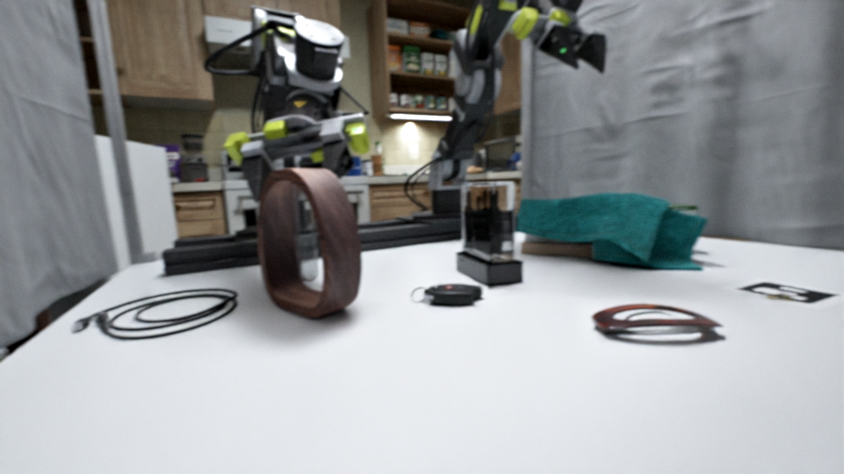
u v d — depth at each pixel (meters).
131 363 0.283
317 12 2.202
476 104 0.720
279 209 0.403
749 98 0.656
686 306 0.354
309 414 0.210
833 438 0.175
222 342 0.315
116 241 1.175
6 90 0.401
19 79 0.432
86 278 0.531
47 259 0.456
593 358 0.261
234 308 0.405
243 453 0.181
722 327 0.303
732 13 0.655
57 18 0.524
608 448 0.174
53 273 0.466
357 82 2.681
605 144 0.902
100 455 0.184
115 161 0.656
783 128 0.606
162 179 1.465
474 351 0.279
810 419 0.188
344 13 2.582
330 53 0.410
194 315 0.379
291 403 0.222
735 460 0.164
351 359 0.274
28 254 0.409
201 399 0.230
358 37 2.646
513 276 0.452
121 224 1.204
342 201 0.352
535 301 0.386
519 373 0.245
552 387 0.227
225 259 0.610
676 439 0.178
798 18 0.578
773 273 0.452
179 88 1.938
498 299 0.398
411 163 2.952
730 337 0.284
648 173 0.812
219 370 0.266
